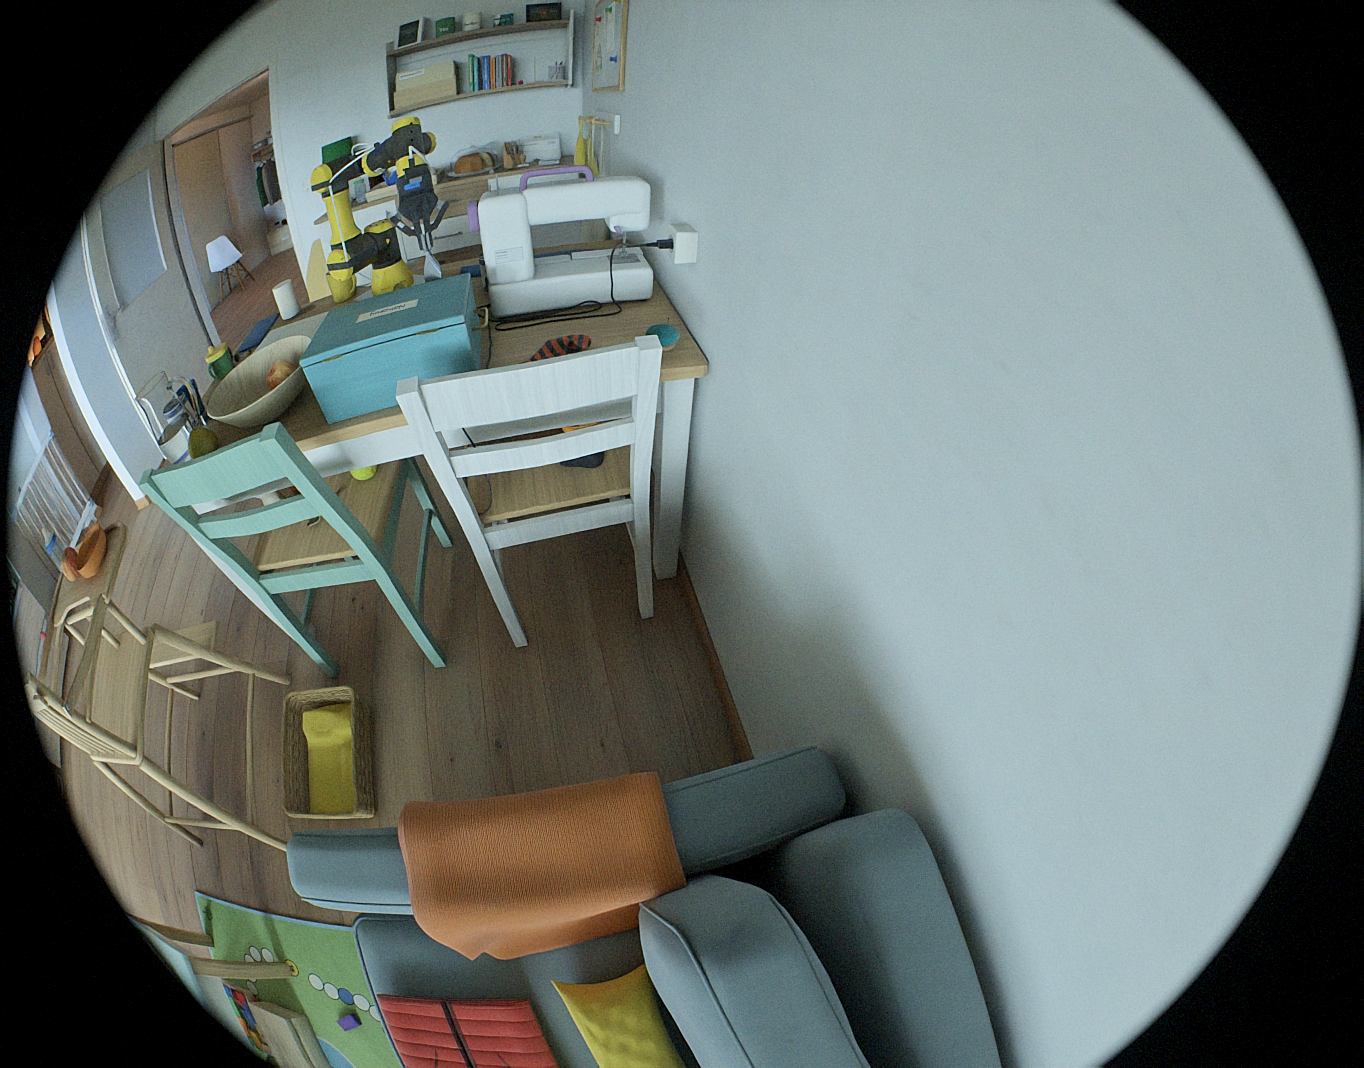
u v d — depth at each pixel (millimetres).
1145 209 125
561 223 2075
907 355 371
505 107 1736
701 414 985
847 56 283
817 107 360
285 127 1218
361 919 479
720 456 919
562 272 922
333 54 1009
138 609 1072
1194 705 148
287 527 906
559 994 455
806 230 462
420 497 1257
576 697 1190
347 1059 363
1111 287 172
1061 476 247
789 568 705
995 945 288
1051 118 151
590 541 1510
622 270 939
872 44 248
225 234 2935
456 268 1159
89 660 310
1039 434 258
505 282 881
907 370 376
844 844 375
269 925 590
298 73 978
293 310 998
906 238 326
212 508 717
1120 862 177
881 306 386
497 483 1032
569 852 467
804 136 401
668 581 1438
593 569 1445
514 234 803
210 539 658
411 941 470
